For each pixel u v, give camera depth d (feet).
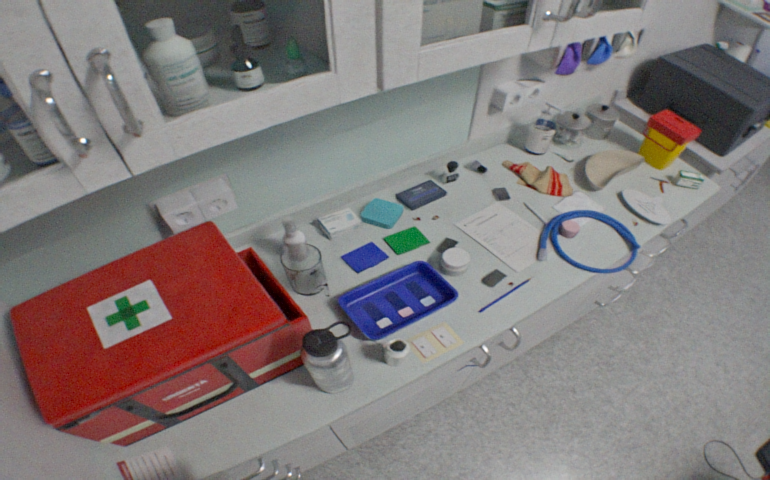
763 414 5.147
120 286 2.449
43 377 2.062
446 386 4.526
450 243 3.693
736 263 6.960
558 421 5.405
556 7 1.941
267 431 2.752
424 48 1.797
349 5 1.442
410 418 5.506
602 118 4.358
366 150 3.671
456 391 5.324
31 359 2.127
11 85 1.052
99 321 2.293
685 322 6.267
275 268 3.592
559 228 3.797
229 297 2.407
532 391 5.696
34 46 0.996
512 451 5.175
